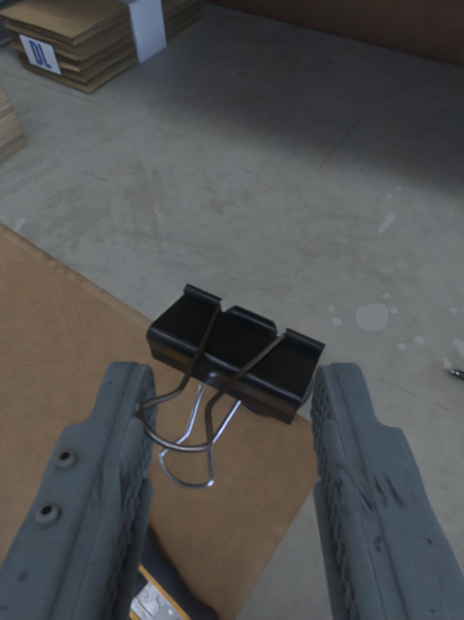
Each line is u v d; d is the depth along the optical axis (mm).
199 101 469
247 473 245
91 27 442
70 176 400
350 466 87
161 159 412
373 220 359
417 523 77
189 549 224
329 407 105
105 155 417
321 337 296
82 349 294
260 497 238
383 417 263
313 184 387
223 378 132
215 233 354
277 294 318
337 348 291
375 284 321
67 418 266
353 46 533
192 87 485
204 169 402
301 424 261
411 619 64
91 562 72
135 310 312
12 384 280
